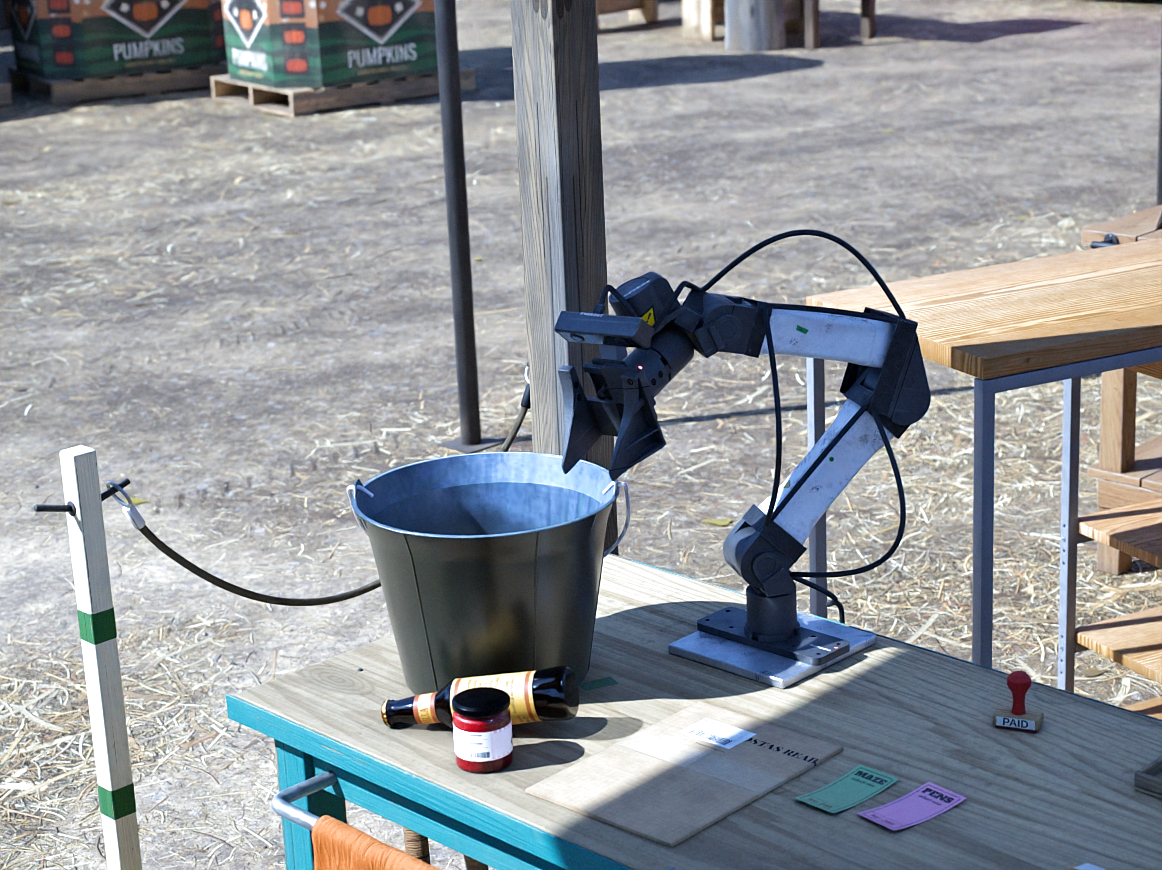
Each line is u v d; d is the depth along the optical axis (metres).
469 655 2.644
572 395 2.623
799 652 2.749
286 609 5.261
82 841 4.161
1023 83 12.662
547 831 2.375
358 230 9.493
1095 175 9.954
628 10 16.160
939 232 8.951
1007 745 2.522
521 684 2.573
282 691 2.759
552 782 2.471
